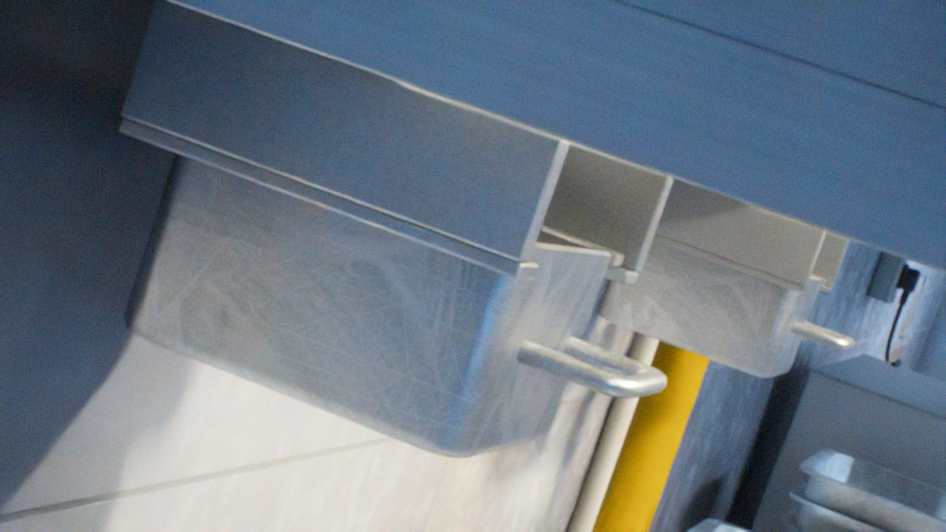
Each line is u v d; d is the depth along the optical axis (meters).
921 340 4.937
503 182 0.447
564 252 0.500
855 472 2.024
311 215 0.484
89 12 0.486
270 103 0.461
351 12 0.296
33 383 0.527
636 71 0.285
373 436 0.835
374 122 0.455
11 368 0.513
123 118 0.473
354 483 0.833
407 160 0.453
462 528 1.044
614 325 1.234
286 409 0.721
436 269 0.476
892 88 0.277
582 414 1.238
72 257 0.523
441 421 0.476
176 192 0.493
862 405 2.157
